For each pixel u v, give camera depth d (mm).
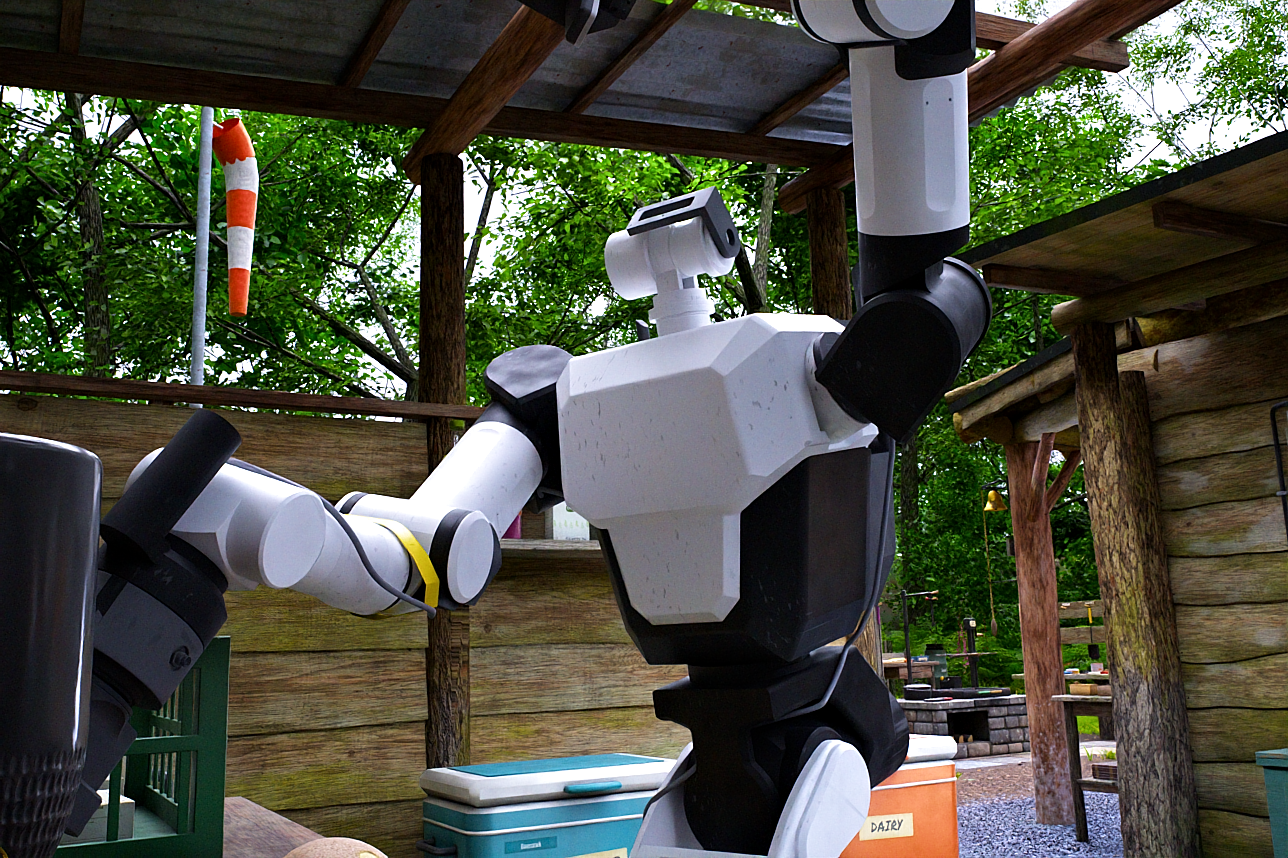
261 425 2589
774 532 978
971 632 11395
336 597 876
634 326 19138
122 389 2421
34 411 2367
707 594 993
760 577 980
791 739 1044
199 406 3961
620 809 2304
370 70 2881
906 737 1209
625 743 2885
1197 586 4574
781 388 961
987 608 20055
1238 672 4405
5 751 481
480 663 2739
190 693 877
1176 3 2990
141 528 672
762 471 950
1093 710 5828
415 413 2732
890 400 935
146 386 2446
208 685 884
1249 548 4387
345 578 856
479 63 2603
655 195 15486
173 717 1085
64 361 13966
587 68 3020
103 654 652
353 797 2533
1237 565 4436
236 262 4215
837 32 880
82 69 2569
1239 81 24906
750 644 998
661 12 2748
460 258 2886
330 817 2509
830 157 3516
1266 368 4378
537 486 1162
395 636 2644
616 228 17545
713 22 2861
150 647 667
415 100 2962
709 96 3297
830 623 1041
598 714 2868
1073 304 4247
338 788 2522
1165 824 3830
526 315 19774
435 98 2992
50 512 512
